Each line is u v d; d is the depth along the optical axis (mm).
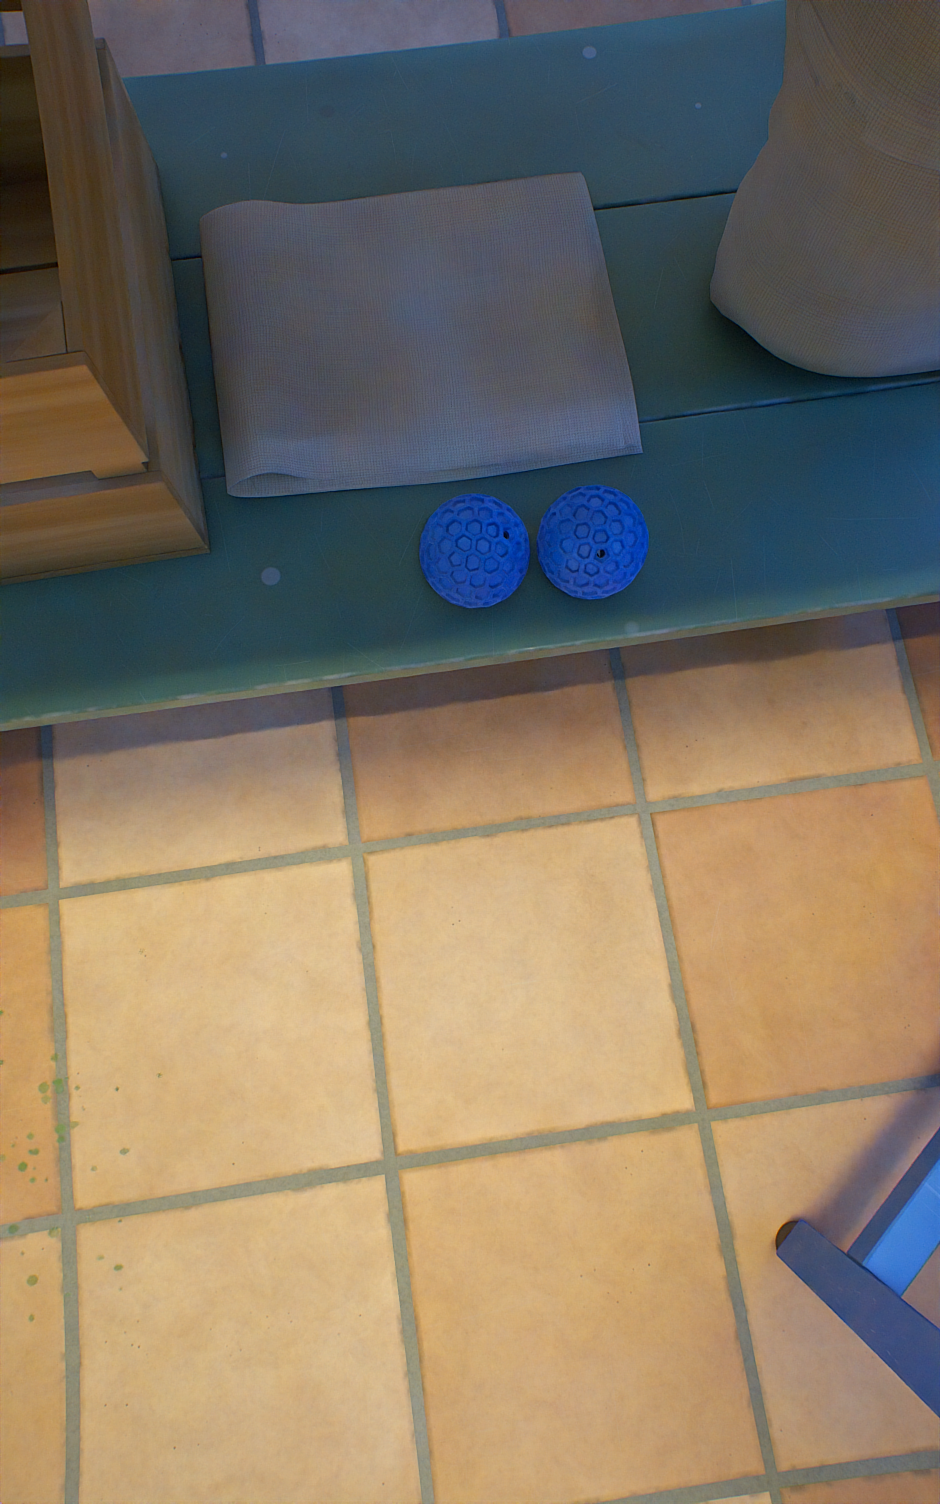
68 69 501
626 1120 765
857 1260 628
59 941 792
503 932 795
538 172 696
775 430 653
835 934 797
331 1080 769
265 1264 740
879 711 839
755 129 705
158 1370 724
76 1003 780
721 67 716
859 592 628
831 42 464
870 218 525
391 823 814
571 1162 757
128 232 572
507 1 1000
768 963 792
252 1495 708
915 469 647
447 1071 771
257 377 628
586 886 803
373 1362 726
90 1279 736
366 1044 775
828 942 796
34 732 828
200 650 615
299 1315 732
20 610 620
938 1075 776
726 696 841
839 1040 779
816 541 636
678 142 702
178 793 818
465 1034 777
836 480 645
